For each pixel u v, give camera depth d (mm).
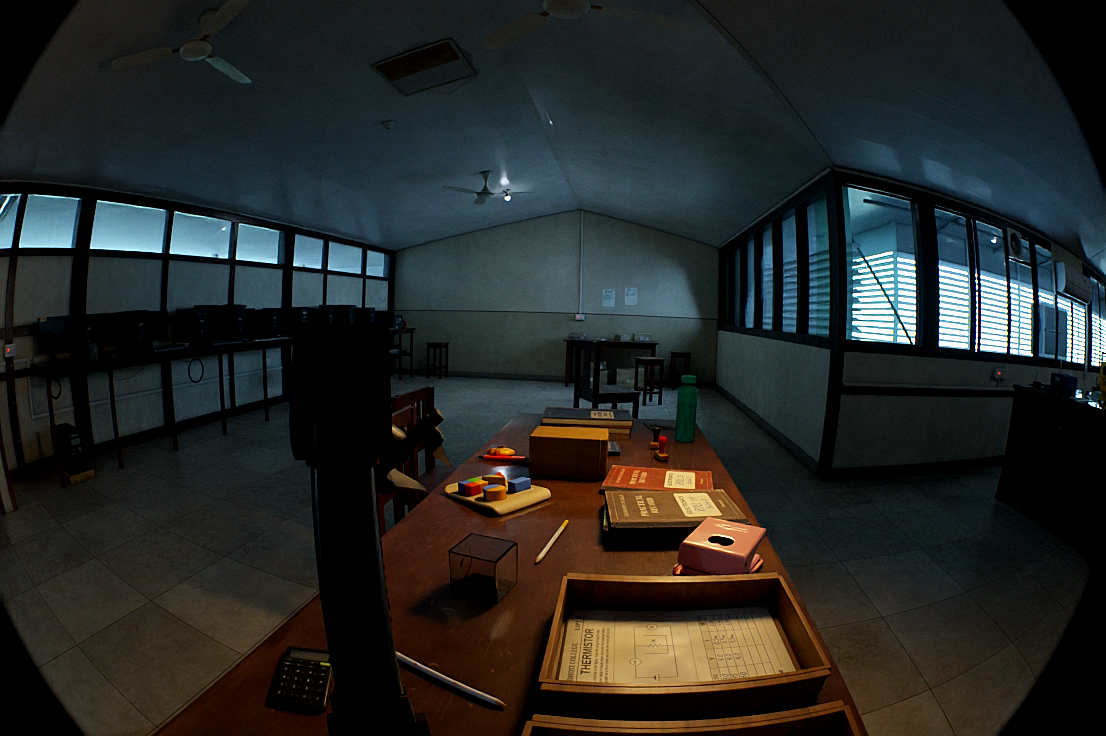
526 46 2829
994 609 1124
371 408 386
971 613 1205
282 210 5149
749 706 414
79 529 1607
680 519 934
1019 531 1691
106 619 1052
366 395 396
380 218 6700
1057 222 2206
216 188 3821
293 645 510
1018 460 2095
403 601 675
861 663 1222
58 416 2337
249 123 2915
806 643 474
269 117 2955
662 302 8511
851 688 1101
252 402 5316
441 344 8750
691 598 657
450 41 2673
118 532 1787
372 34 2362
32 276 1914
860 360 3259
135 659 937
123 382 3229
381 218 6713
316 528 337
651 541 907
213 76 2098
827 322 3927
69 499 1877
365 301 8202
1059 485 1452
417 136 4195
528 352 8946
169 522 2119
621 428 1837
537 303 8844
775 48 2013
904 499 2750
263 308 5230
